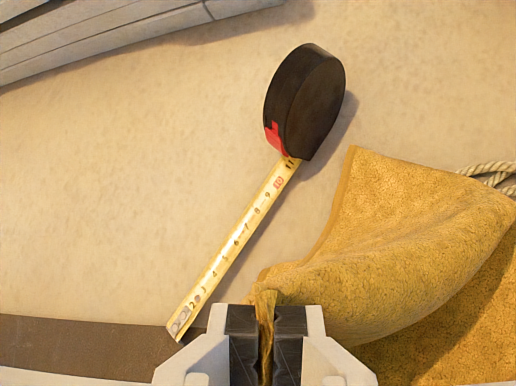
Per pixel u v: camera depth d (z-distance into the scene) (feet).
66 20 1.229
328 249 0.868
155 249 1.091
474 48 0.931
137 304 1.069
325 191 0.973
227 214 1.044
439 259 0.632
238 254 1.008
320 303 0.537
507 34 0.910
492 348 0.740
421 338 0.789
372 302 0.571
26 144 1.380
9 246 1.290
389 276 0.585
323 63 0.877
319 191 0.978
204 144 1.119
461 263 0.646
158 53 1.261
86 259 1.162
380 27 1.029
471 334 0.764
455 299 0.794
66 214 1.231
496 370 0.724
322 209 0.965
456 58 0.941
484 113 0.888
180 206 1.097
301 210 0.982
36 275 1.217
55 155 1.312
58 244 1.214
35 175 1.324
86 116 1.304
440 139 0.910
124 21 1.239
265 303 0.482
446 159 0.894
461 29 0.954
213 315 0.478
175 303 1.032
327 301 0.539
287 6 1.141
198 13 1.191
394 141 0.946
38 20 1.229
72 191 1.245
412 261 0.612
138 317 1.058
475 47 0.931
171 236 1.084
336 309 0.550
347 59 1.038
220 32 1.198
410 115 0.947
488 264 0.789
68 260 1.185
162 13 1.209
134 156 1.192
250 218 0.994
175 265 1.059
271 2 1.141
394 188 0.877
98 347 1.064
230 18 1.199
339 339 0.677
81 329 1.097
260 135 1.068
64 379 0.344
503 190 0.820
